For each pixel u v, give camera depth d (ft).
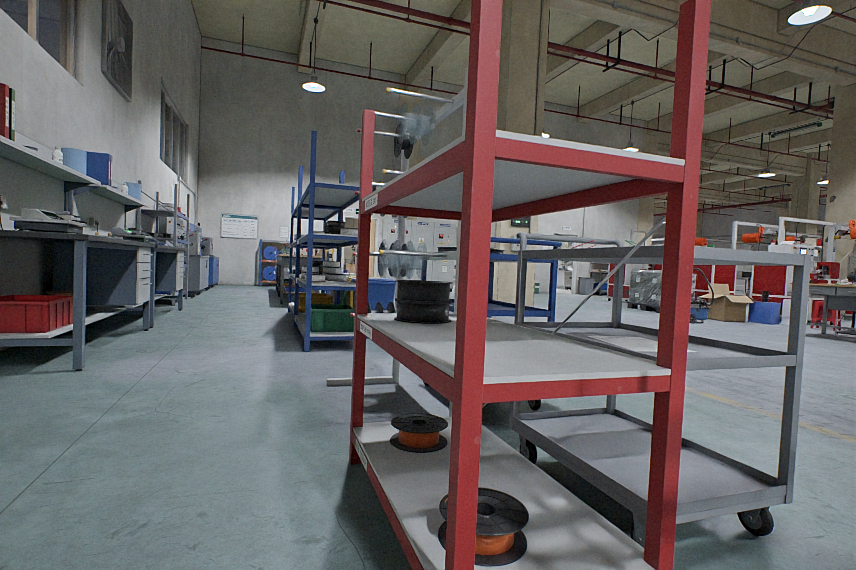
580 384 2.799
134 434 6.201
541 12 25.119
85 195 15.365
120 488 4.762
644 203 56.622
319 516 4.404
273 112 41.871
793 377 4.202
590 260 5.452
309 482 5.073
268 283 42.499
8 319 9.275
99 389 8.162
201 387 8.571
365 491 4.928
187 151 35.085
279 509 4.497
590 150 2.735
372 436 5.288
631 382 2.931
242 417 7.052
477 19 2.479
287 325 17.257
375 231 46.273
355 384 5.532
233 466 5.380
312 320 12.888
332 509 4.540
